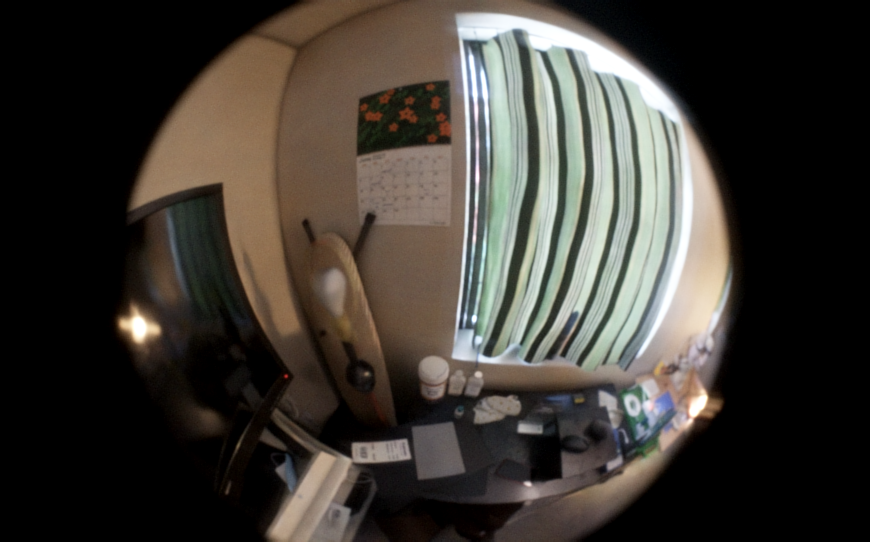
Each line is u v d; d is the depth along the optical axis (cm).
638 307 37.4
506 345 63.8
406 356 72.6
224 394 16.8
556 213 44.7
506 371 62.5
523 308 61.2
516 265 45.5
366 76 28.1
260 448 21.5
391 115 34.4
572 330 54.5
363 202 47.9
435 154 37.6
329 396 98.4
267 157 43.0
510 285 48.0
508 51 16.9
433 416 53.8
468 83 35.6
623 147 20.9
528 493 19.5
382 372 64.6
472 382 58.5
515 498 19.3
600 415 29.7
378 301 62.7
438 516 25.2
